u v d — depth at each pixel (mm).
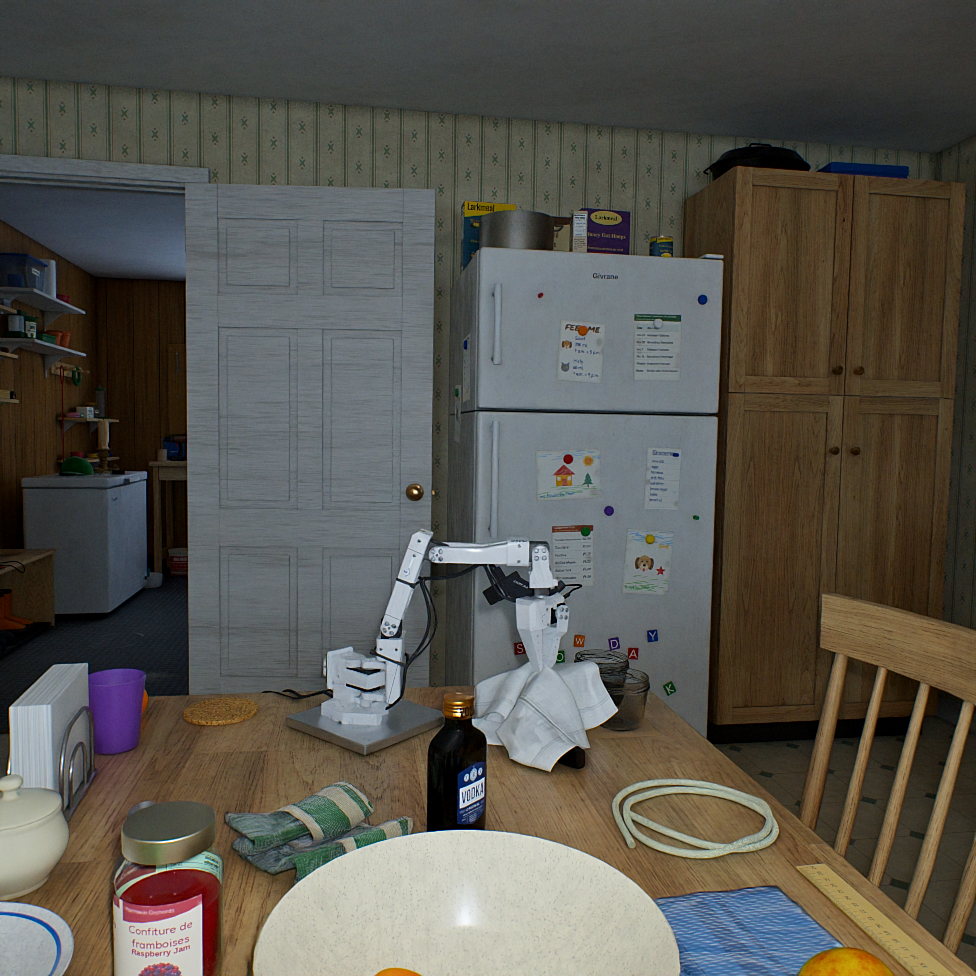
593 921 551
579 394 2440
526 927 574
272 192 2903
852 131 3208
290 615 3015
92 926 644
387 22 2418
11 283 4712
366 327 2943
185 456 6543
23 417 5140
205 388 2944
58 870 724
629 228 3057
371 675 1078
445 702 780
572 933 556
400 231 2930
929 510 3047
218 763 963
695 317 2483
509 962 560
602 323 2436
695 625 2553
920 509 3040
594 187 3203
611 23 2402
